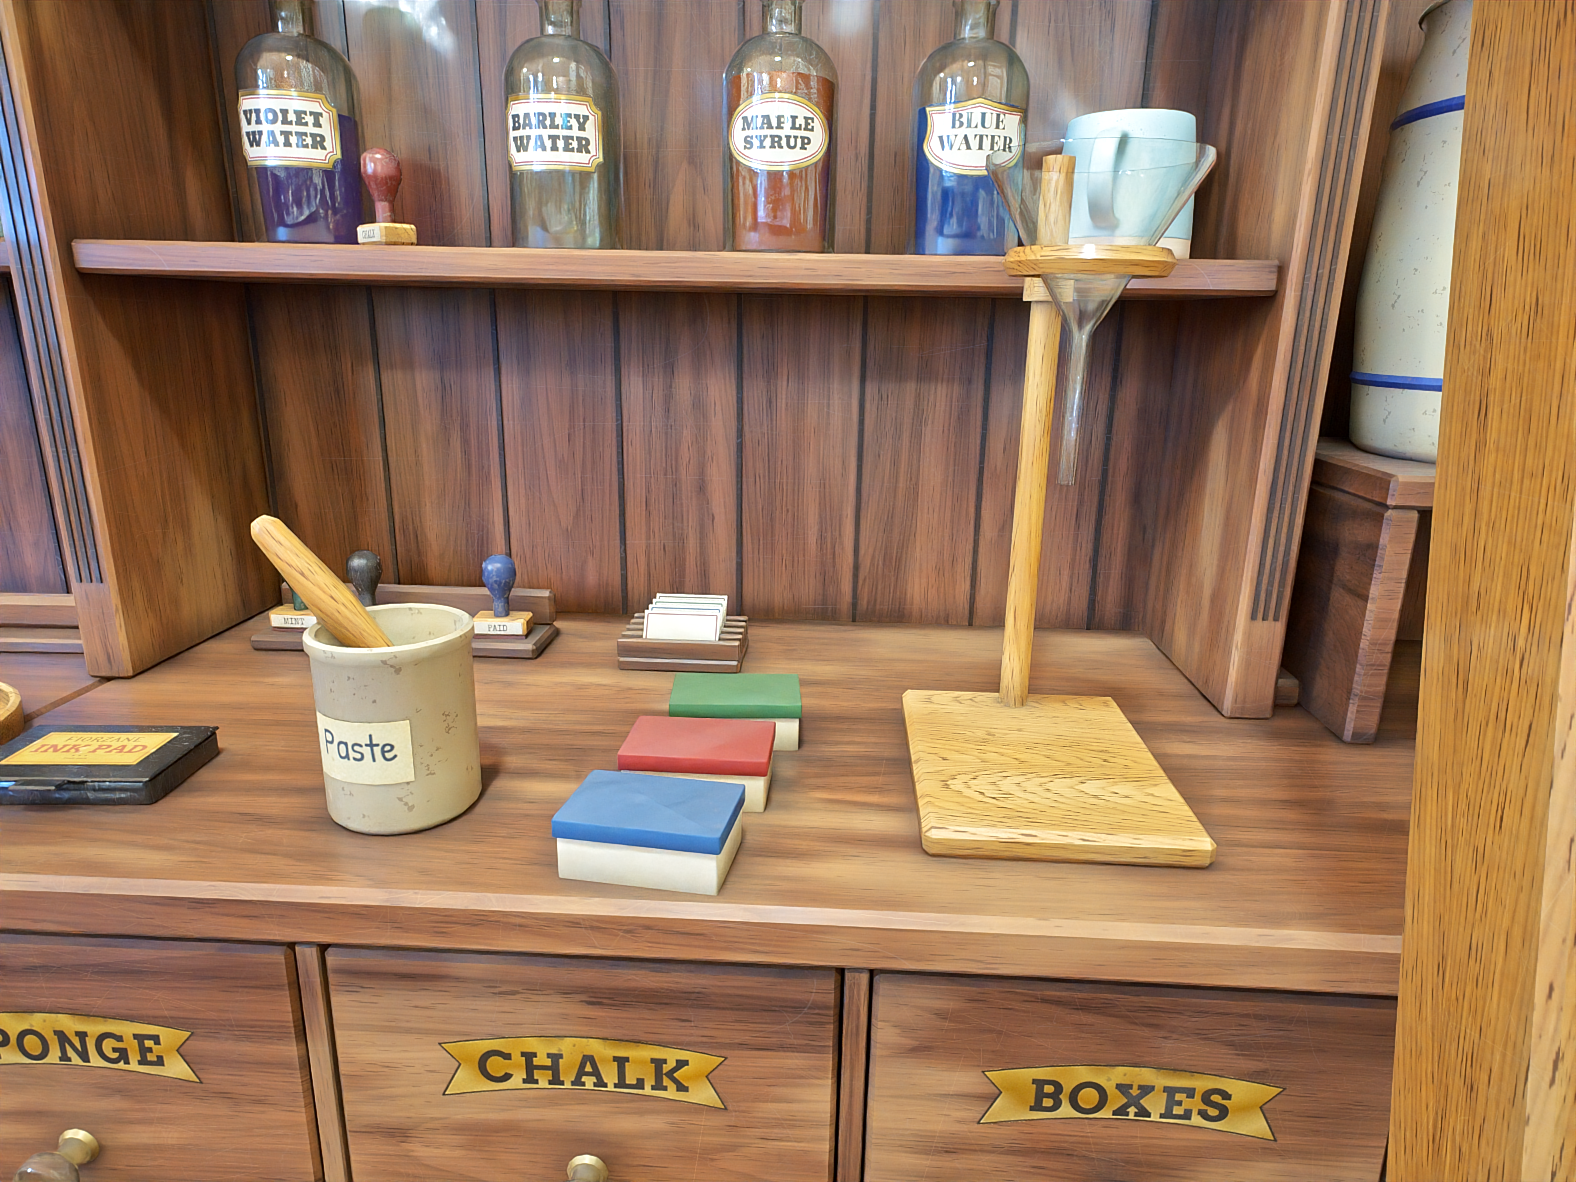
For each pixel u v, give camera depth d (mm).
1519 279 260
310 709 643
